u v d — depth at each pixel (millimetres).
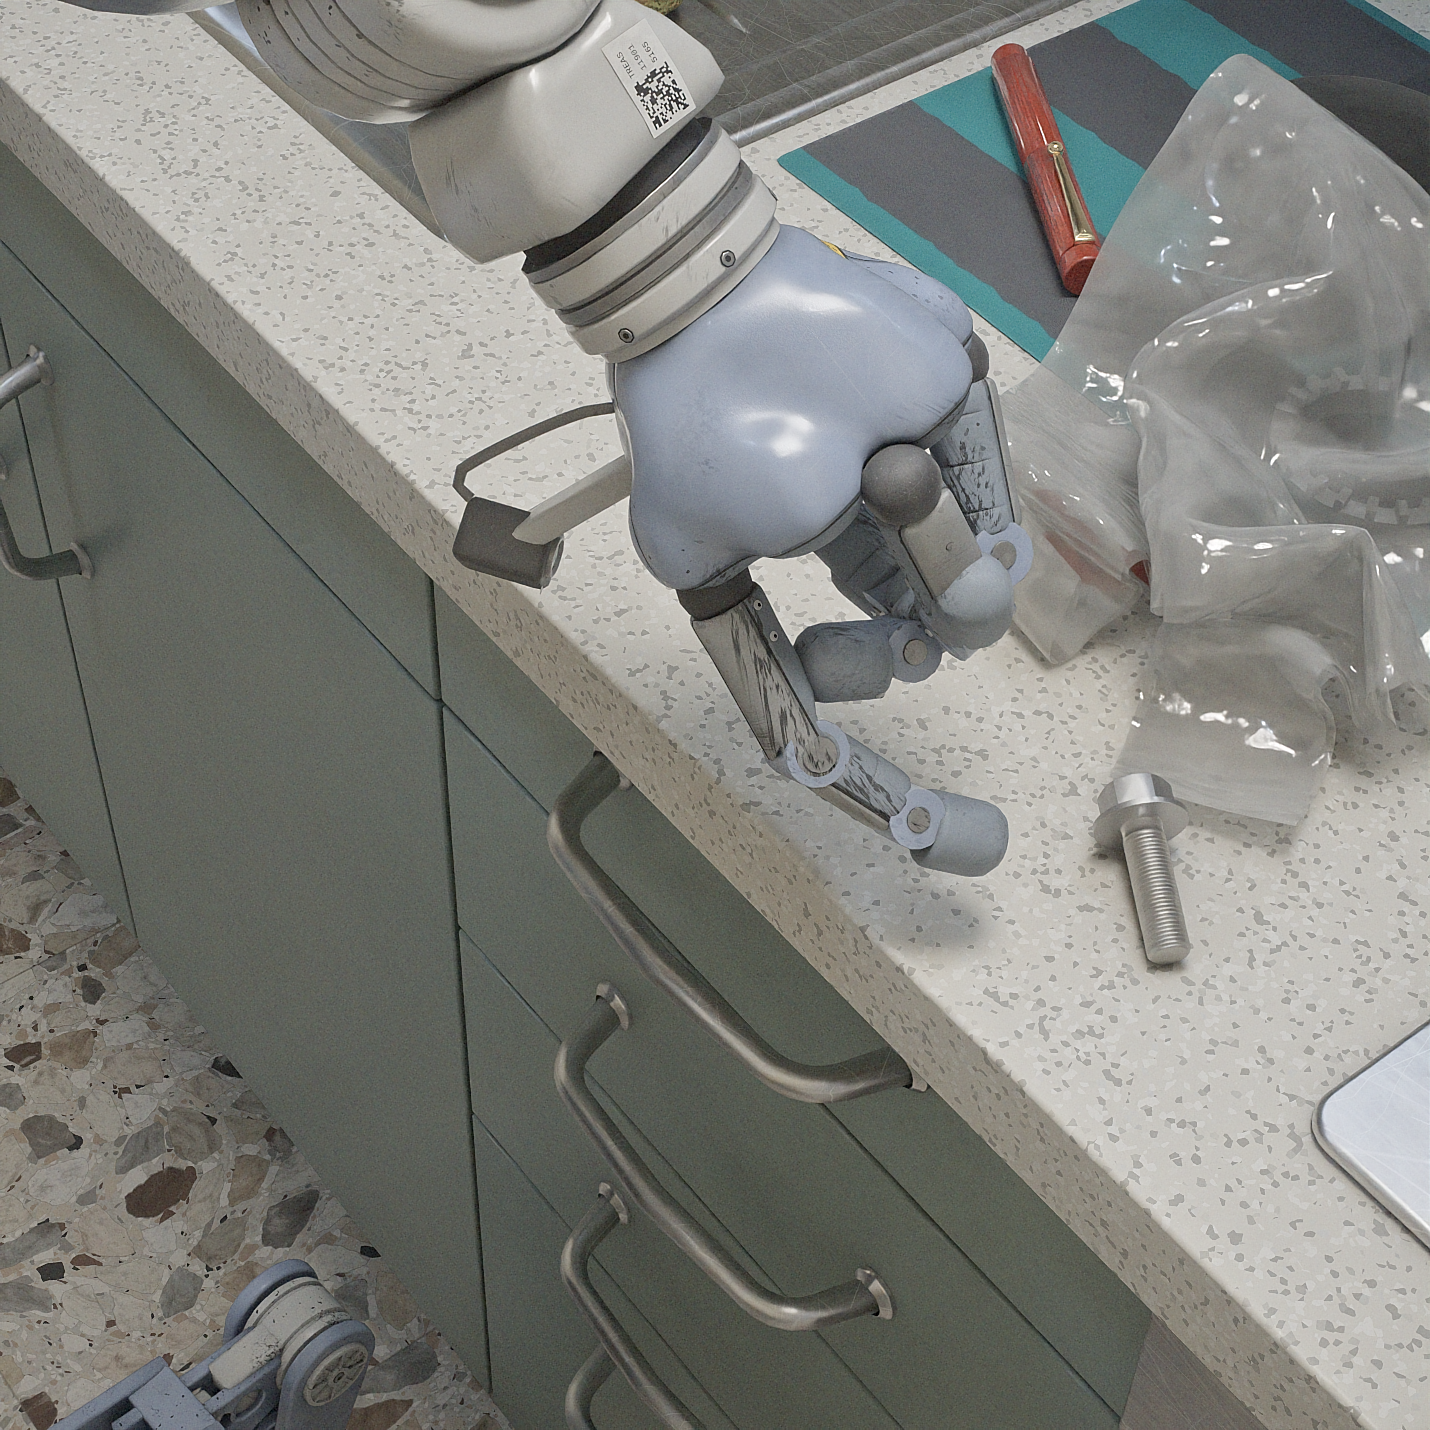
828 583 795
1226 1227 643
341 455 860
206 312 903
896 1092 827
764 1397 1055
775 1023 880
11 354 1264
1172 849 726
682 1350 1112
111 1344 1594
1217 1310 640
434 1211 1334
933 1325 885
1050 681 769
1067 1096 668
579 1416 1153
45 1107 1711
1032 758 748
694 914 894
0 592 1498
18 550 1286
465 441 835
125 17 997
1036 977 694
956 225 919
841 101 970
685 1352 1110
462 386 853
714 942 891
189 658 1249
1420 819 736
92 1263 1632
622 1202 1085
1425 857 726
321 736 1138
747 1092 926
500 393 851
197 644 1228
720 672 649
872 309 606
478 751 992
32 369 1221
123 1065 1735
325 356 862
